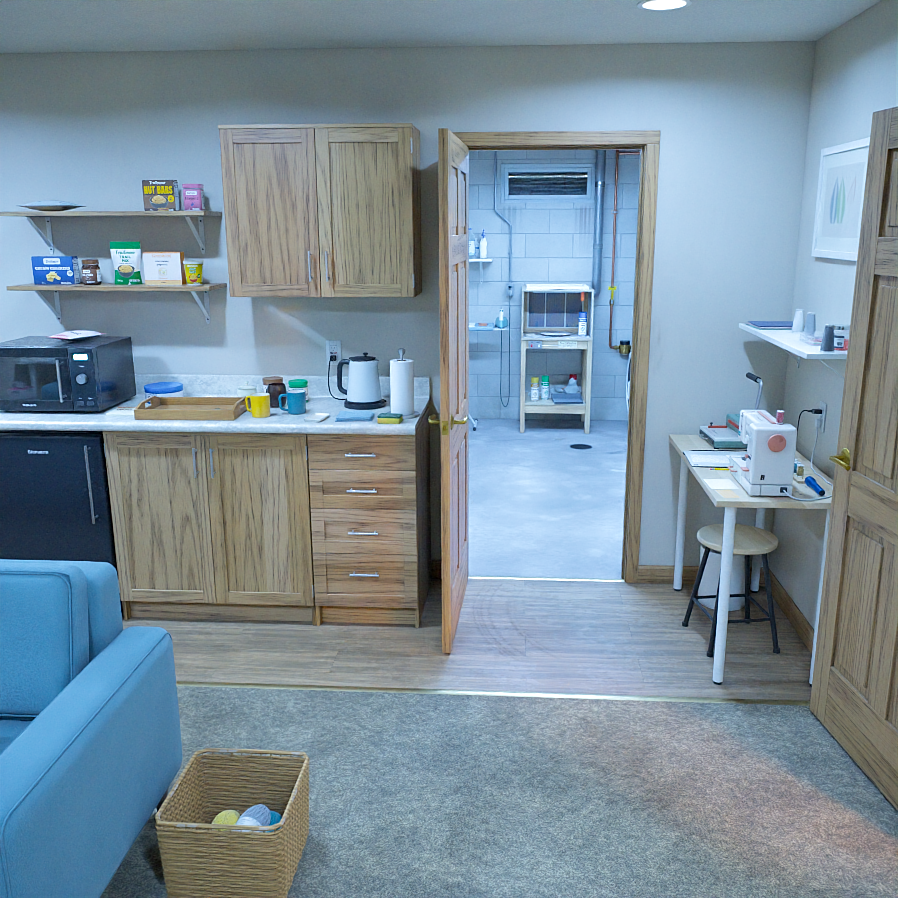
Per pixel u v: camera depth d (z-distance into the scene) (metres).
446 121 3.852
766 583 3.568
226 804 2.548
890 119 2.575
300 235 3.714
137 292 4.128
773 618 3.581
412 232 3.674
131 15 3.208
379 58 3.807
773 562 4.180
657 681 3.381
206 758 2.523
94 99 3.926
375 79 3.829
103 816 2.090
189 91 3.891
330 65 3.827
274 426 3.601
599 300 7.644
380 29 3.447
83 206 3.973
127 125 3.944
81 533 3.793
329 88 3.850
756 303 3.956
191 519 3.764
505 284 7.663
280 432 3.605
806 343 3.265
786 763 2.865
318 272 3.741
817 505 3.102
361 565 3.757
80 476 3.728
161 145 3.956
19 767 1.846
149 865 2.415
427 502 4.131
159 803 2.583
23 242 4.105
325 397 4.163
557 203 7.469
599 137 3.814
